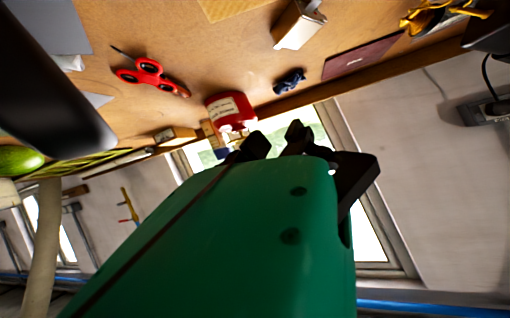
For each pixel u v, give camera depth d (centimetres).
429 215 55.0
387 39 32.5
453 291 55.5
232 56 26.0
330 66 38.0
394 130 55.2
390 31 30.8
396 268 65.4
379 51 37.0
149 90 29.6
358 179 6.7
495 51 23.5
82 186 119.1
